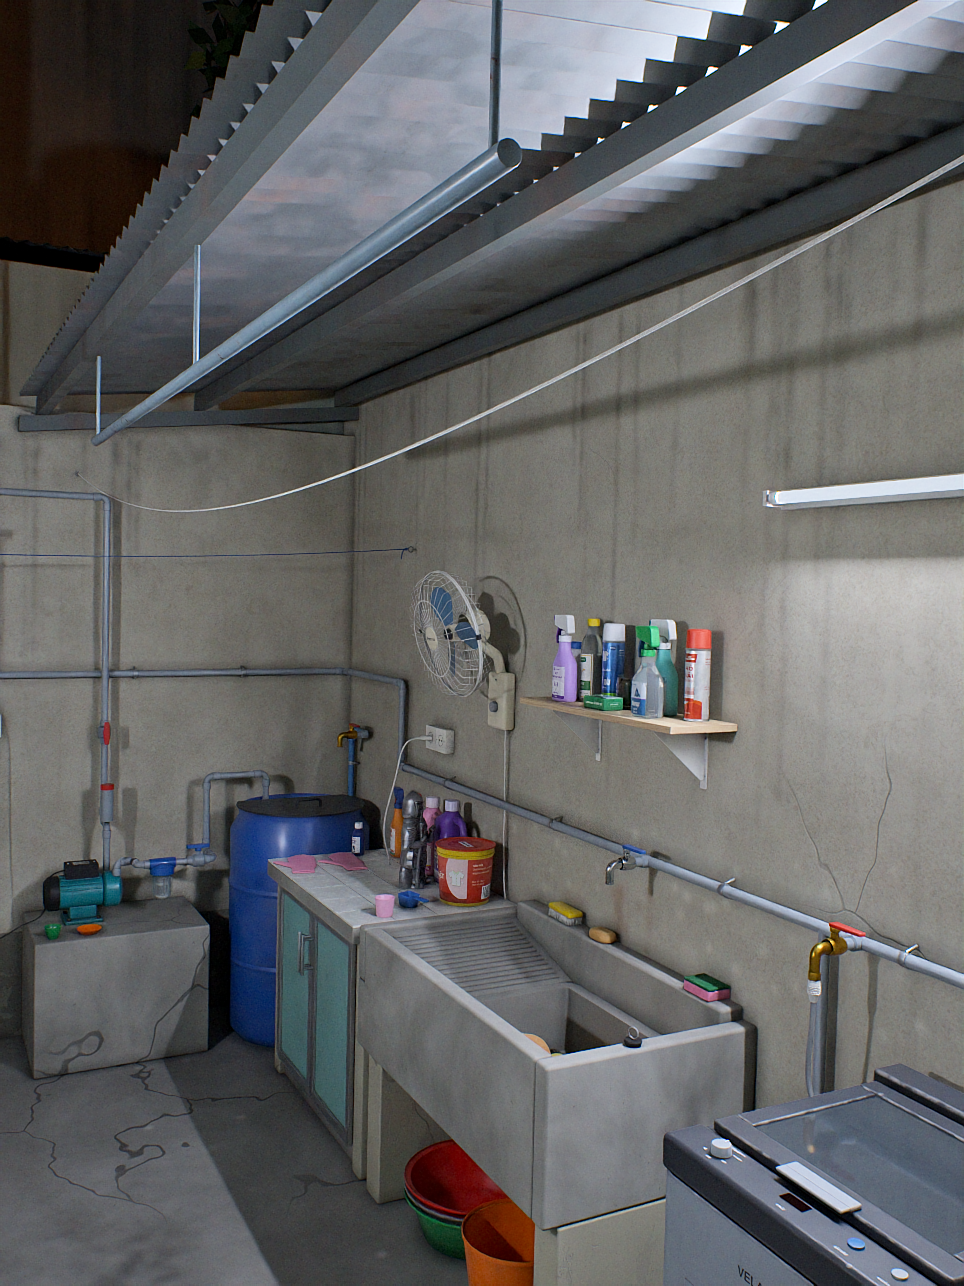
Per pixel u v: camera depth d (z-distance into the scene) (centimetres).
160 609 466.0
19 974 447.6
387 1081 330.7
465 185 100.3
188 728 473.6
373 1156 334.7
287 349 353.6
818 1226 163.5
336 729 503.9
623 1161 247.6
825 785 244.8
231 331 340.4
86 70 848.7
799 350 252.4
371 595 483.1
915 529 223.3
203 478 471.5
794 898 253.2
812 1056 248.0
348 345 381.8
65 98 842.9
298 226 232.3
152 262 233.8
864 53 167.9
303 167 198.9
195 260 195.7
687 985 276.6
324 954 372.4
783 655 256.6
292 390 483.0
